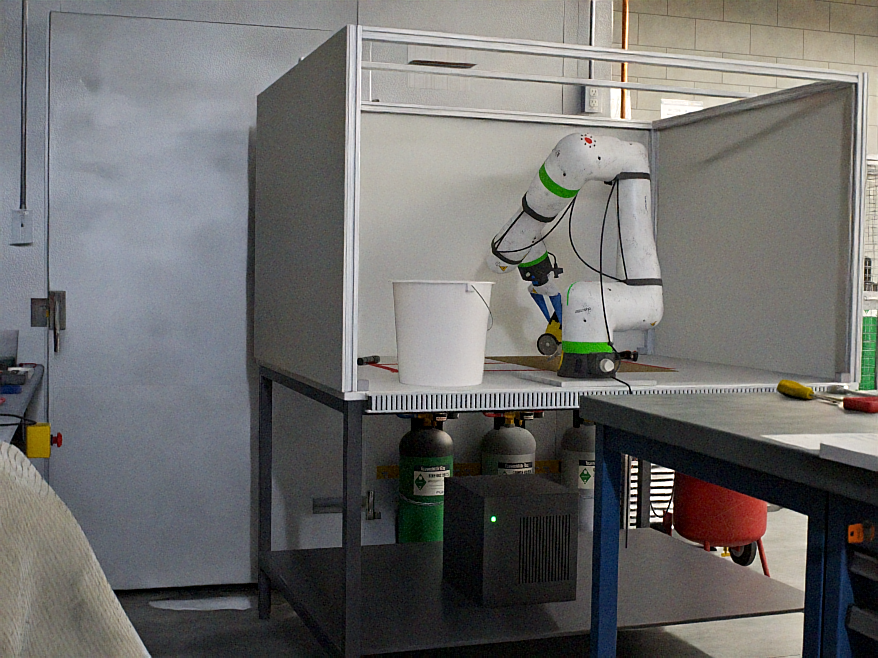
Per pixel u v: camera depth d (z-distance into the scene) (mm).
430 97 4444
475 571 3285
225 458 4196
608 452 2245
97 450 4067
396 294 2973
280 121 3453
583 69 4618
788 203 3549
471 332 2936
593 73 4602
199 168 4121
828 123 3364
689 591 3442
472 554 3308
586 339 3055
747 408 2088
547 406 2900
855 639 1537
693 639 3729
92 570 1015
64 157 3988
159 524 4141
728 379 3279
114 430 4080
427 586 3460
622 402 2160
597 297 3057
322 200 2944
